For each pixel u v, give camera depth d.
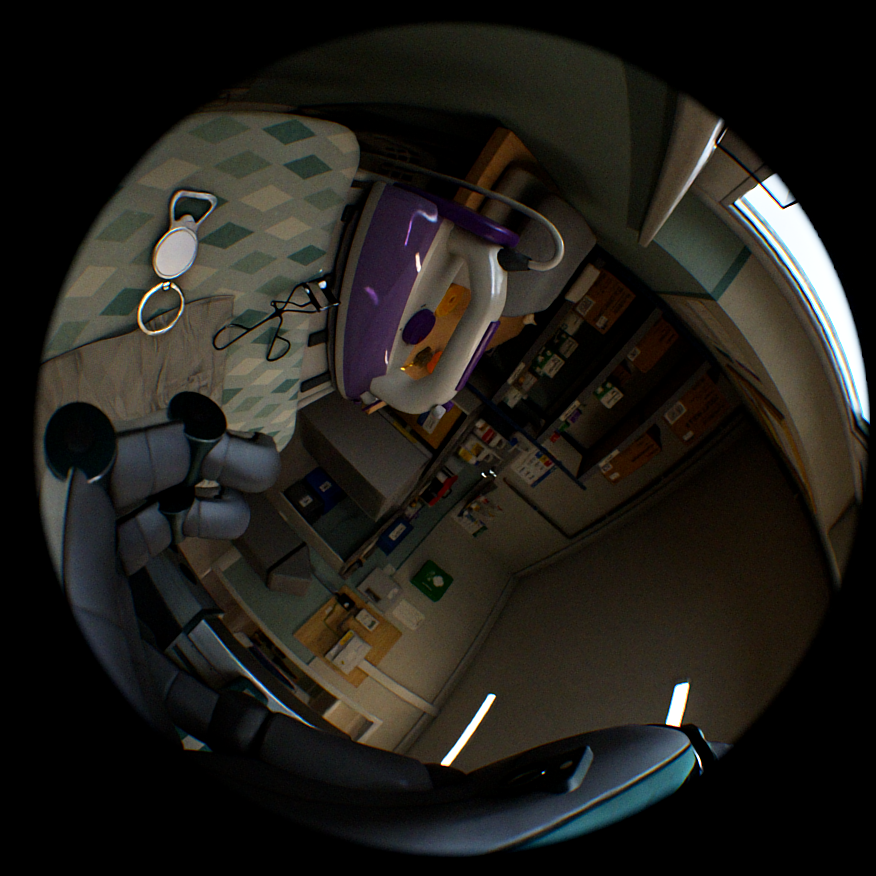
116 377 0.089
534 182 0.305
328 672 1.861
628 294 1.265
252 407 0.240
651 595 1.351
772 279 0.255
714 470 1.538
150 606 0.302
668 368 1.585
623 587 1.659
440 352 0.673
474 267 0.210
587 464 2.031
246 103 0.208
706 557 1.139
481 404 2.039
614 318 1.379
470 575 3.150
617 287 1.280
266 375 0.230
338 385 0.364
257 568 1.615
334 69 0.121
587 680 1.195
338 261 0.221
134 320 0.085
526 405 2.307
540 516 2.741
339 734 0.363
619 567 1.881
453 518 3.428
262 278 0.156
